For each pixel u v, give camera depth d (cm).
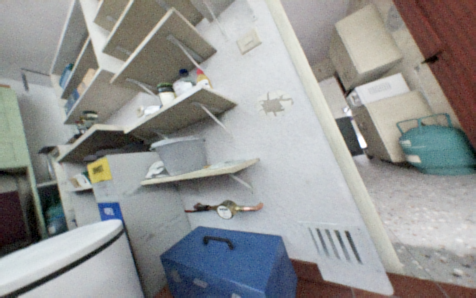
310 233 44.3
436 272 38.8
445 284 35.7
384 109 126.7
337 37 143.8
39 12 107.8
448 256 42.3
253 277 33.5
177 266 44.8
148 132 62.8
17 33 118.4
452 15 67.5
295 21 164.1
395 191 88.2
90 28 63.4
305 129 41.7
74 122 104.3
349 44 134.2
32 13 107.5
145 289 48.4
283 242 46.4
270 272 34.2
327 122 45.3
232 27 50.1
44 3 103.4
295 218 45.7
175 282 46.3
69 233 38.5
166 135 75.7
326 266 42.5
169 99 45.5
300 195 44.2
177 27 41.4
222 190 60.0
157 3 47.5
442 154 92.7
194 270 40.6
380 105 127.8
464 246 44.3
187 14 53.0
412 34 88.3
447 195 72.7
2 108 125.9
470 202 63.8
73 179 89.8
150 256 52.9
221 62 53.9
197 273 40.0
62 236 37.1
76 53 97.5
